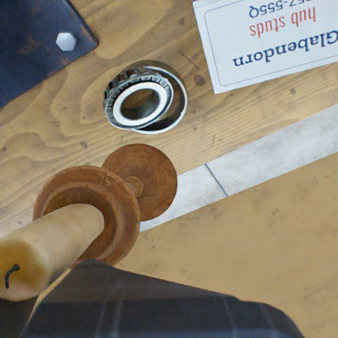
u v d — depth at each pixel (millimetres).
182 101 380
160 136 419
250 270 272
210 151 433
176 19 336
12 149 430
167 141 423
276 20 288
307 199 290
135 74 329
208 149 431
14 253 80
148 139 421
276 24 290
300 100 389
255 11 284
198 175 1585
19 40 336
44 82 376
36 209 134
